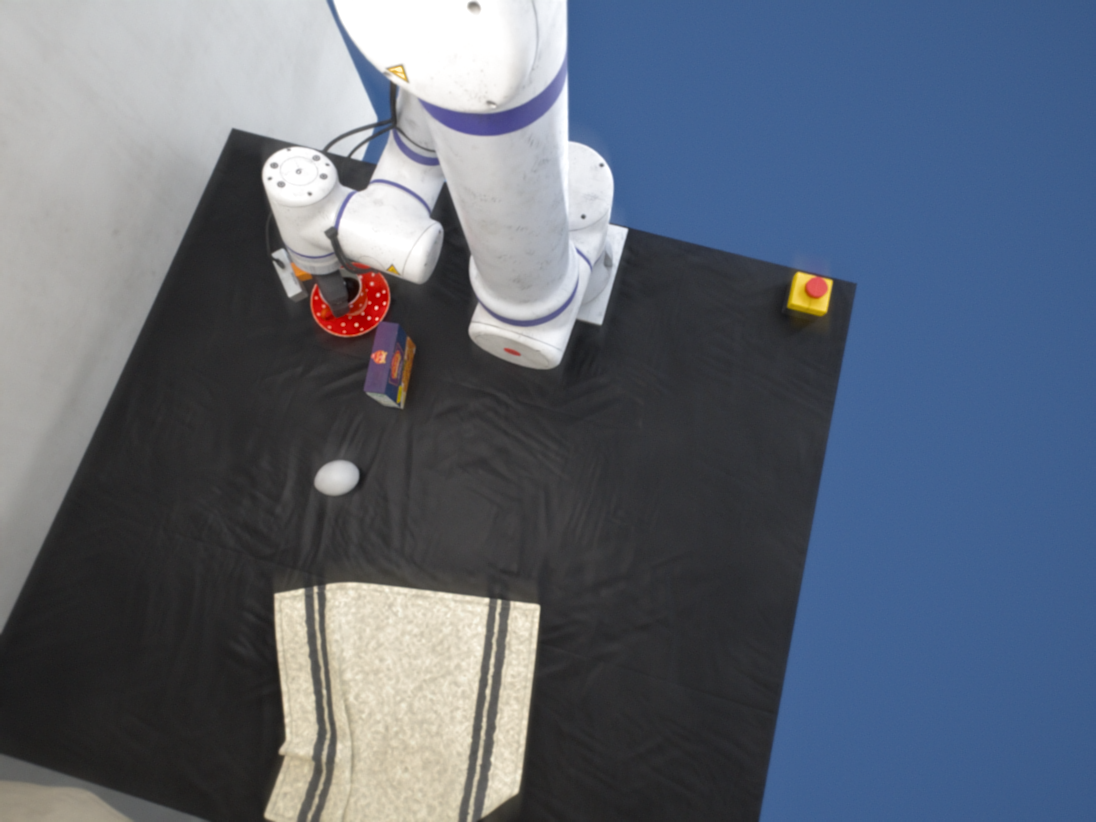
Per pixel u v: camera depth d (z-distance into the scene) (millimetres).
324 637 1086
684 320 1220
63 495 1279
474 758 1044
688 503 1139
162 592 1115
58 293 1148
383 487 1153
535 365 1023
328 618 1089
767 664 1076
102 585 1119
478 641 1086
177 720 1067
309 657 1083
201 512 1146
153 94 1240
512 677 1072
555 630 1092
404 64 420
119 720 1068
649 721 1058
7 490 1152
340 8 391
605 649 1084
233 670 1084
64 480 1272
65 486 1278
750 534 1126
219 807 1036
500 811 1030
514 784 1033
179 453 1172
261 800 1038
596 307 1212
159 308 1238
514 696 1065
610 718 1059
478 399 1189
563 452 1163
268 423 1183
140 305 1347
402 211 910
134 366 1211
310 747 1030
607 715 1060
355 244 904
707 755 1045
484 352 1210
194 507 1148
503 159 529
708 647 1083
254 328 1226
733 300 1228
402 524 1137
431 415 1182
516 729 1053
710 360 1201
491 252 705
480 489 1150
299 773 1042
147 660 1089
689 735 1052
